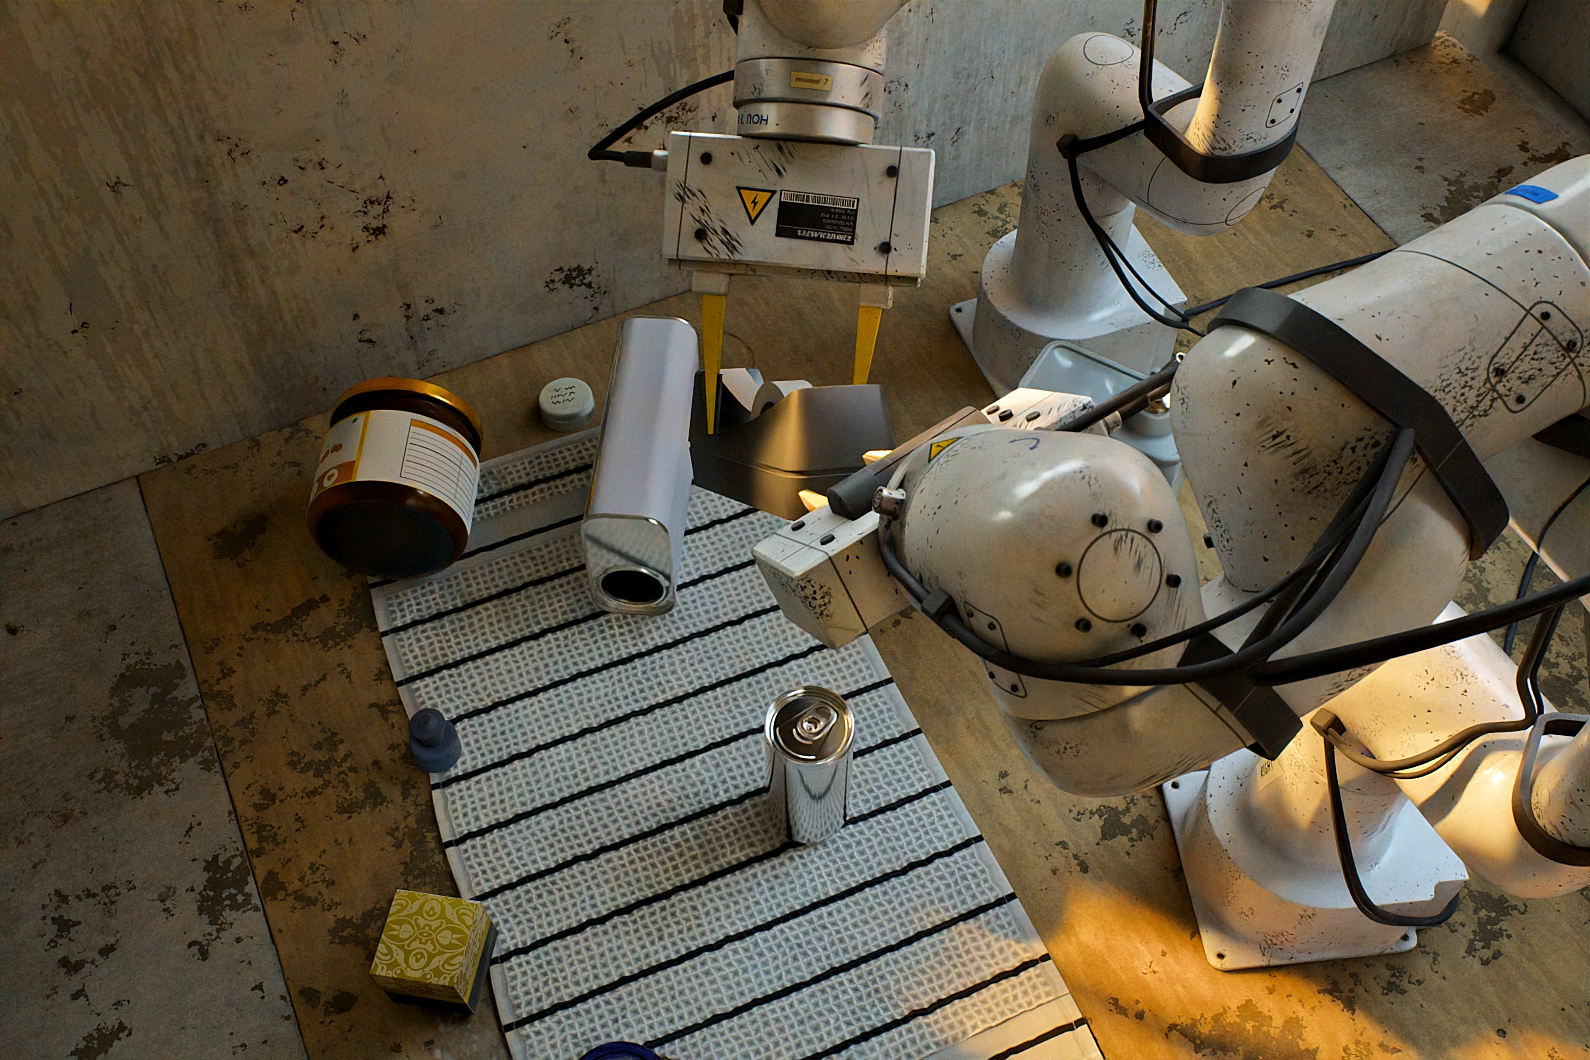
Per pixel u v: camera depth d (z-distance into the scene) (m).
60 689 1.059
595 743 1.035
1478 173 1.372
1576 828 0.658
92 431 1.114
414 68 1.009
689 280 1.270
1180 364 0.536
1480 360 0.507
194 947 0.955
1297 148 1.389
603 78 1.081
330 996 0.938
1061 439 0.509
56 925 0.962
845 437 0.767
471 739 1.036
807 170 0.803
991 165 1.328
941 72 1.220
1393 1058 0.920
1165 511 0.490
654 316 1.104
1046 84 1.039
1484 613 0.473
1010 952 0.953
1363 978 0.948
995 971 0.946
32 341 1.036
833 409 0.766
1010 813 1.011
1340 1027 0.931
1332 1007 0.938
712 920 0.963
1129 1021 0.932
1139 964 0.952
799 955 0.951
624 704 1.052
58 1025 0.926
